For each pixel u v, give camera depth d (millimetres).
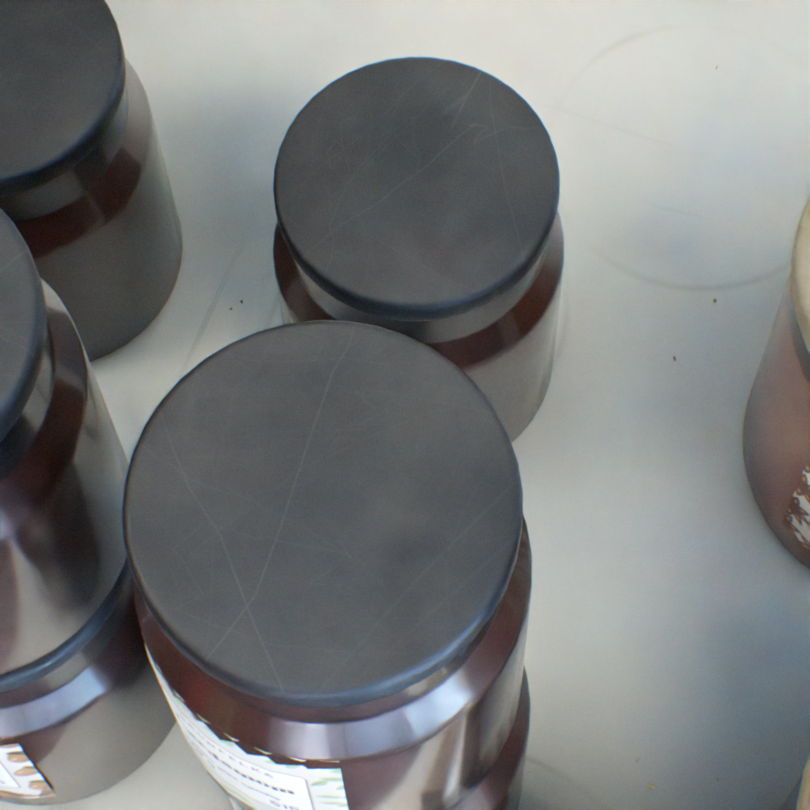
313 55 554
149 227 489
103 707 428
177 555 308
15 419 323
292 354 321
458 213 432
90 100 445
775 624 488
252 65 553
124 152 465
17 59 449
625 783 474
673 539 497
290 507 311
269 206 536
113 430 384
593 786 474
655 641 487
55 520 353
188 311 524
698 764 475
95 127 443
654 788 473
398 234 430
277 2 560
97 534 376
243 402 318
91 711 424
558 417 510
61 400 344
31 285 327
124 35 557
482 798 408
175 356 519
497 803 413
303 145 439
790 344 435
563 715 480
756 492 494
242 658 302
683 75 549
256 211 535
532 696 482
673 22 555
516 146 438
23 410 329
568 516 500
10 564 351
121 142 464
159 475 313
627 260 527
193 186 539
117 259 483
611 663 485
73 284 480
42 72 448
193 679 324
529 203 432
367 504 311
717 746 477
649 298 523
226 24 558
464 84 444
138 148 470
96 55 449
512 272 427
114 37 451
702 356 516
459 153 438
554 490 503
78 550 371
